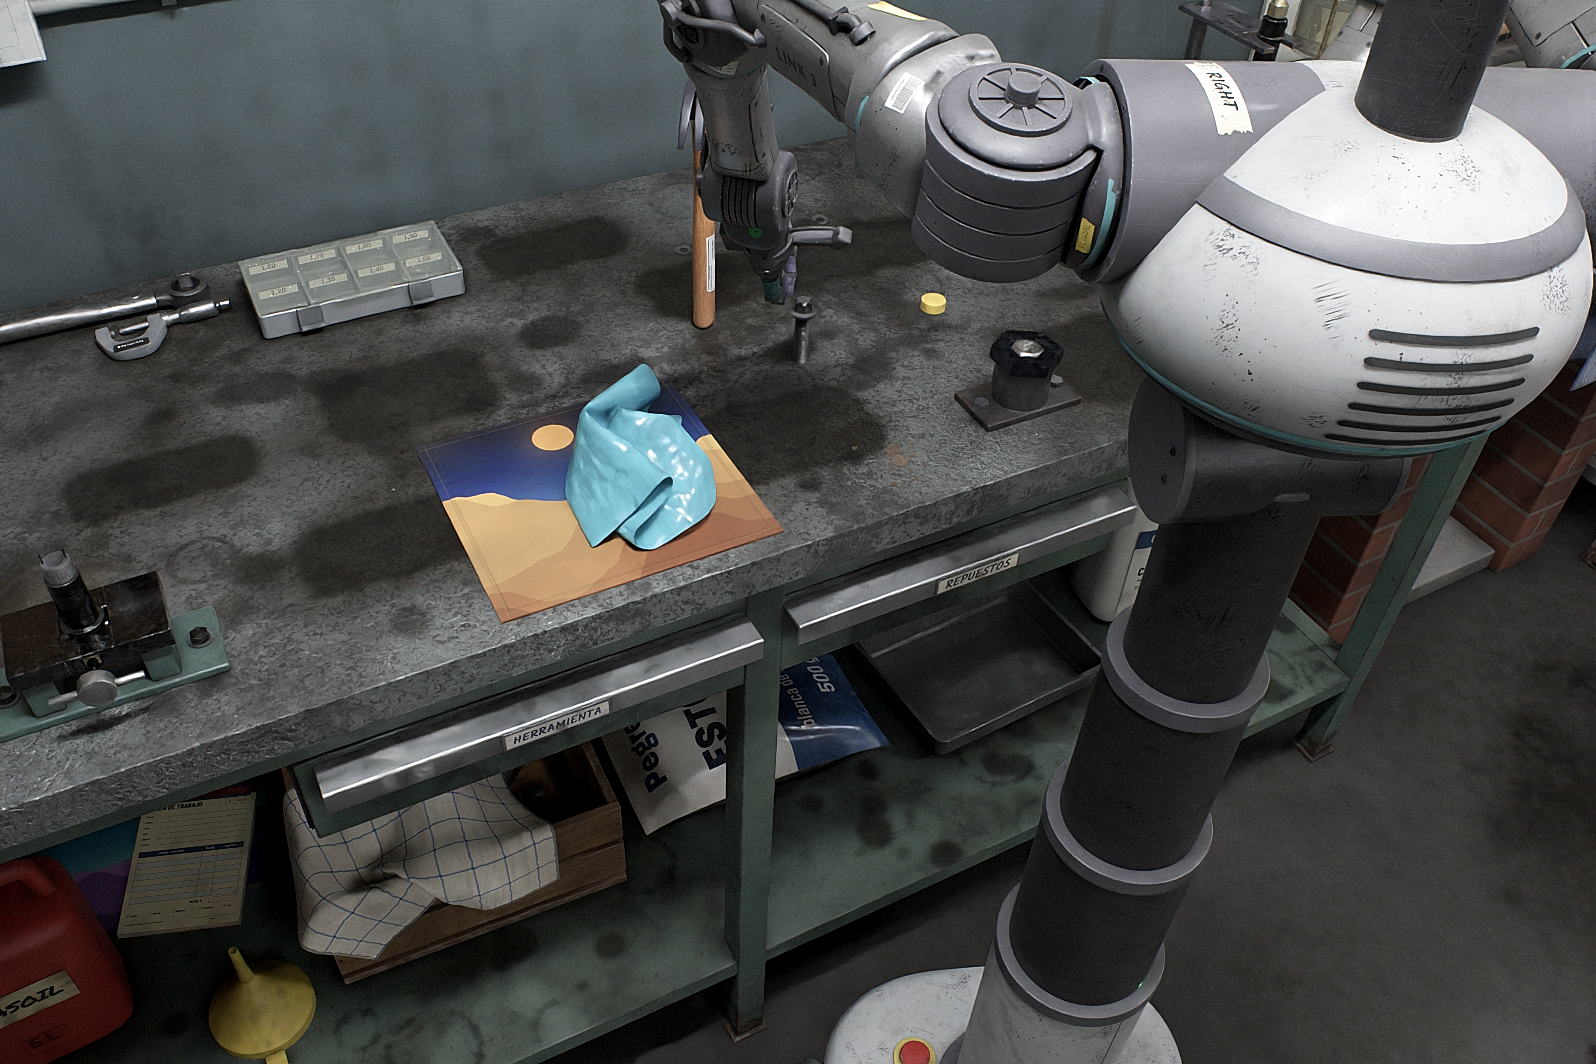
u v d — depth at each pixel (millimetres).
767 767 1318
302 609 1010
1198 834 988
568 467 1118
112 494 1100
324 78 1323
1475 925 1868
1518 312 574
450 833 1489
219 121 1298
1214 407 639
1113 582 1958
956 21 1655
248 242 1393
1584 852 1970
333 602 1017
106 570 1032
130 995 1469
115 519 1077
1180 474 723
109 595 932
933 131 610
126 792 903
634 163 1563
